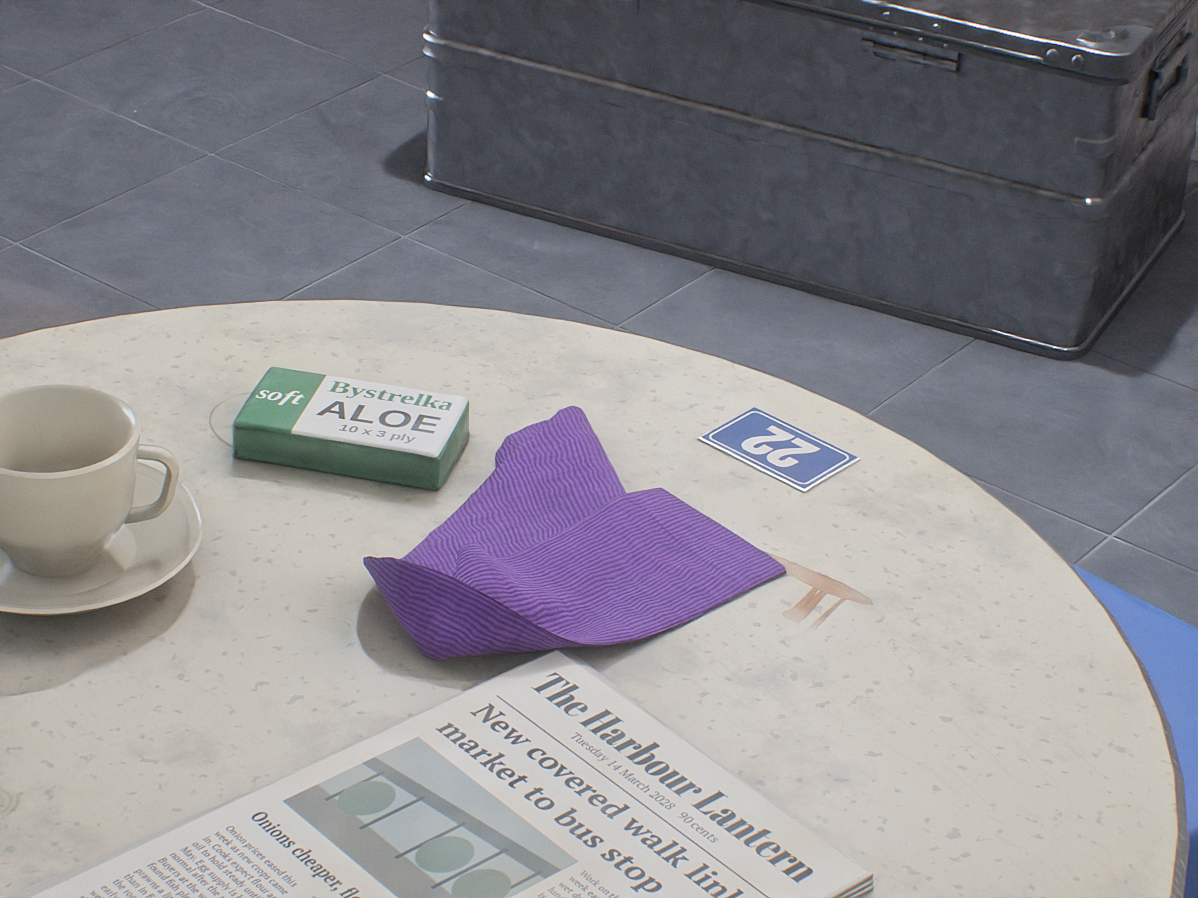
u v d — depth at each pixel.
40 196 3.324
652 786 1.262
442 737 1.284
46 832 1.231
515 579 1.375
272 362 1.564
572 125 3.253
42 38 3.683
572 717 1.300
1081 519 2.846
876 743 1.305
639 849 1.226
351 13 3.786
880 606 1.395
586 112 3.236
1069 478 2.908
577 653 1.353
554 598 1.373
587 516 1.437
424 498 1.458
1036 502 2.868
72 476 1.326
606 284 3.204
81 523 1.345
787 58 3.090
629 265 3.243
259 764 1.275
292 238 3.264
